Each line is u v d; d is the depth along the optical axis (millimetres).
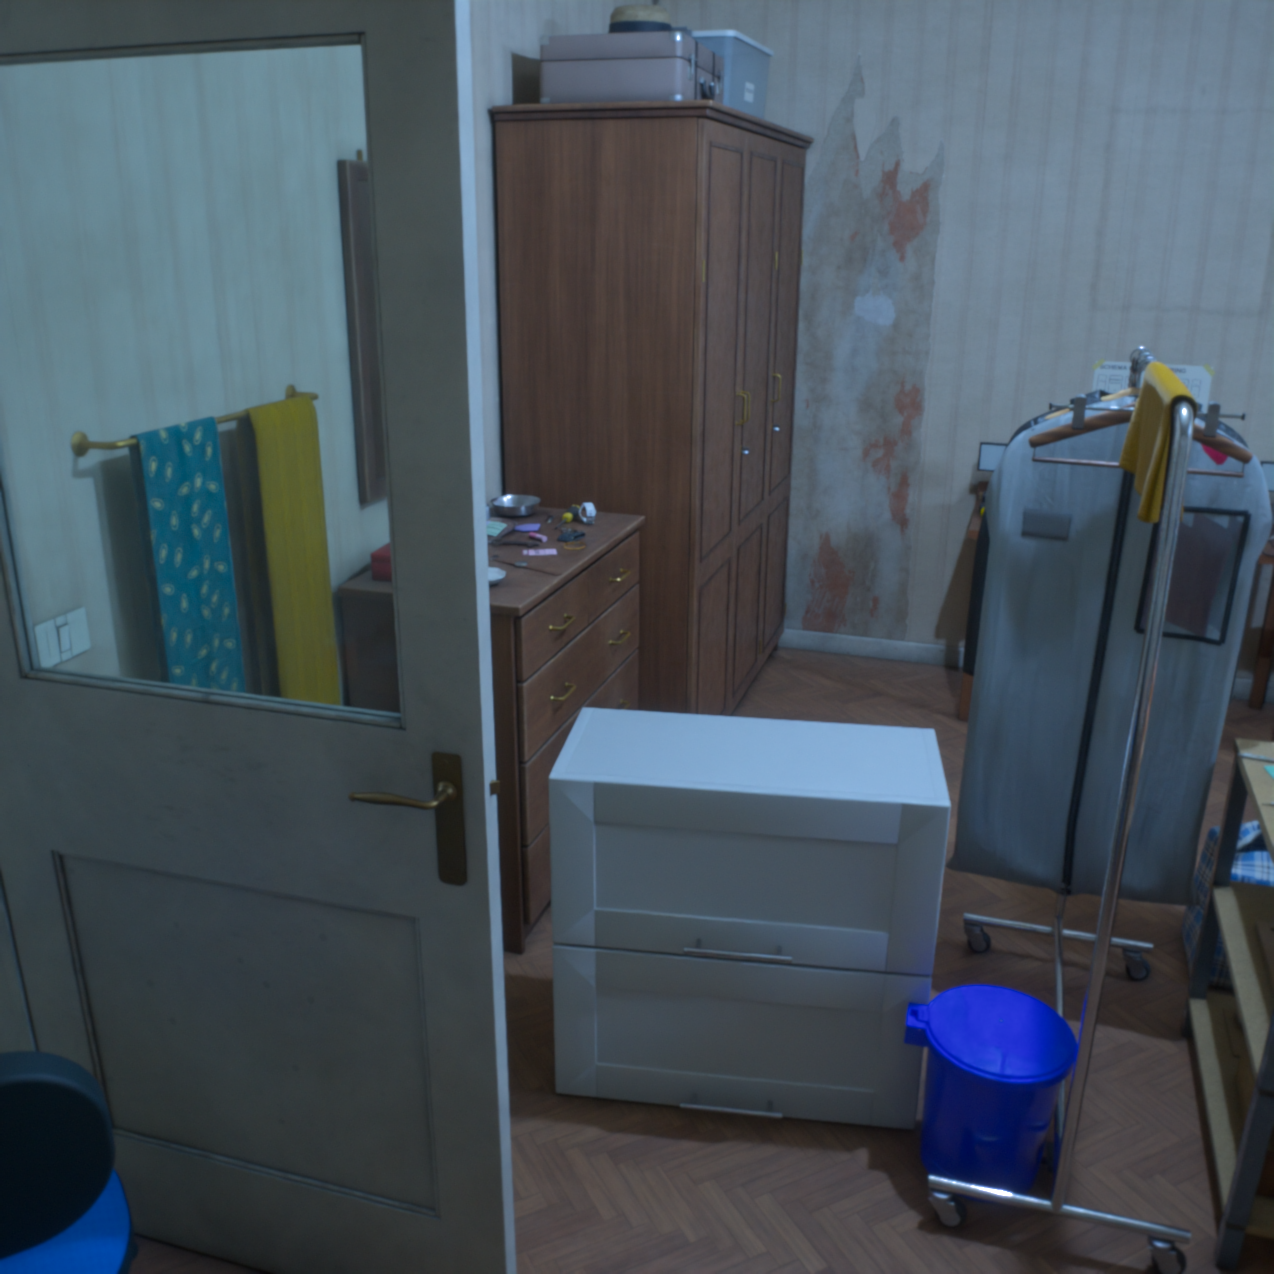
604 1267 2113
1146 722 1794
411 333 1438
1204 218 4212
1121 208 4287
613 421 3527
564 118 3282
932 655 5032
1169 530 1693
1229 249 4218
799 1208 2246
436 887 1695
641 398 3477
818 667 4998
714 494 3720
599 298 3422
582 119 3277
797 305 4653
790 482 4934
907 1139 2419
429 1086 1829
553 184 3360
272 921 1821
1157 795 2519
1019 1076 2127
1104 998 2864
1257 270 4210
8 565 1742
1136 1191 2280
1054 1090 2184
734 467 3940
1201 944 2640
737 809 2251
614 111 3231
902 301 4632
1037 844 2659
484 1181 1856
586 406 3538
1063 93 4229
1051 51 4198
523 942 3027
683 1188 2293
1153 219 4266
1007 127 4322
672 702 3758
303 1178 1984
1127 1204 2249
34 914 1955
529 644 2794
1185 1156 2366
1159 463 1733
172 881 1854
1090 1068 2623
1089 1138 2418
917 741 2453
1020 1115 2167
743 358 3895
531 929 3129
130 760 1784
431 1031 1786
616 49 3267
